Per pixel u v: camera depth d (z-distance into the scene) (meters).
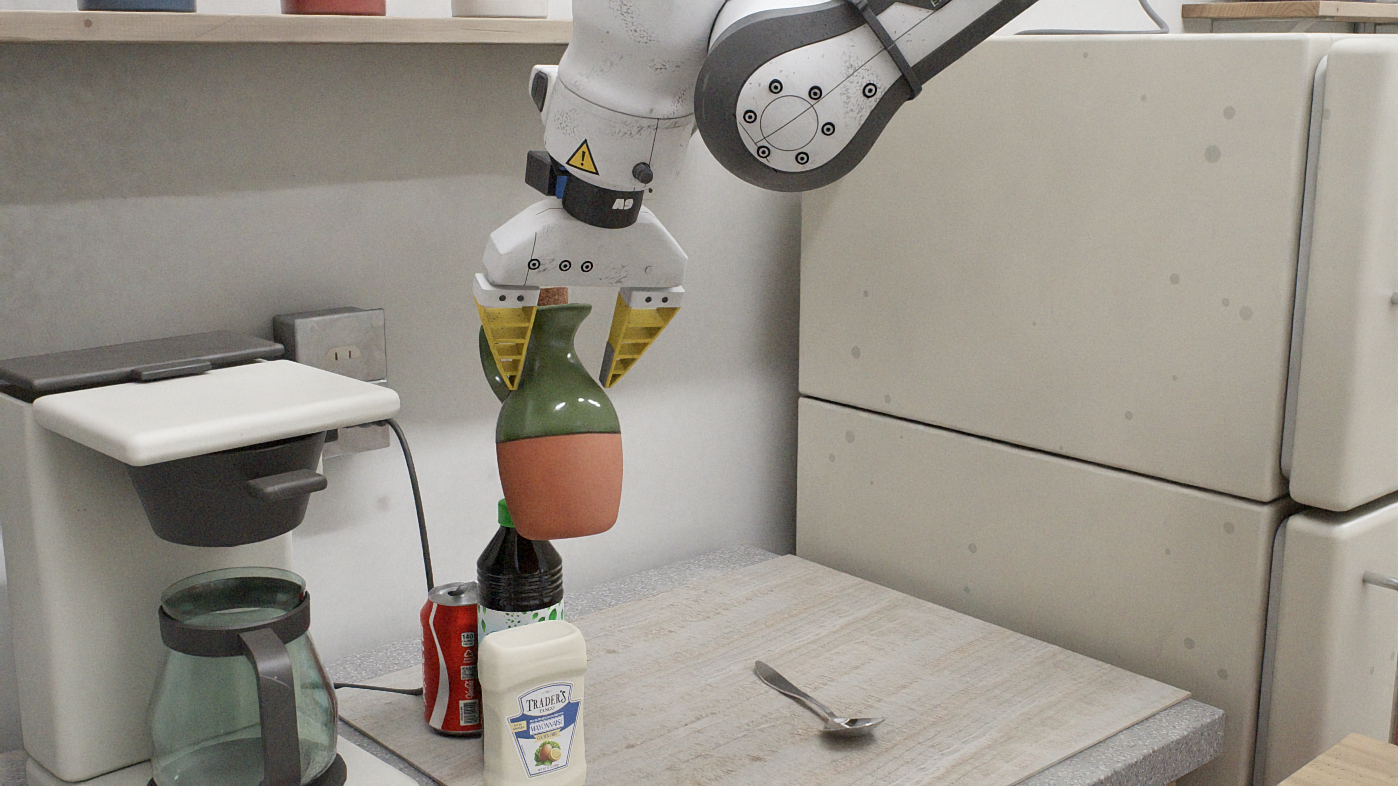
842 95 0.793
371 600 1.398
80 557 1.007
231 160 1.241
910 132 1.448
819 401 1.597
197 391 0.980
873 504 1.555
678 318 1.590
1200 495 1.270
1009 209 1.374
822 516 1.614
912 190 1.457
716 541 1.681
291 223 1.285
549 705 1.004
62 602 1.004
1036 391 1.381
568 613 1.458
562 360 1.026
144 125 1.189
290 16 1.022
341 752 1.080
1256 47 1.177
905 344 1.491
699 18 0.870
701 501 1.656
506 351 1.004
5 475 1.017
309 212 1.294
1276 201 1.182
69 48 1.143
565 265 0.964
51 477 0.985
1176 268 1.256
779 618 1.436
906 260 1.475
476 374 1.434
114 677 1.037
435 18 1.095
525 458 1.005
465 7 1.215
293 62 1.262
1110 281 1.305
